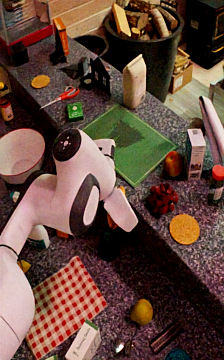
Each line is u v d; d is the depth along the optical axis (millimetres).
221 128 1128
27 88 1573
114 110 1409
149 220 1054
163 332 1022
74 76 1605
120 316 1072
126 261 1199
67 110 1439
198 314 1056
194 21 3530
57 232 1264
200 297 1023
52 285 1145
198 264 946
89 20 3003
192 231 1011
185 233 1008
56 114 1426
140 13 2886
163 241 1011
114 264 1194
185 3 3786
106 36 3241
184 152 1236
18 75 1658
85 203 651
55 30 1742
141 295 1113
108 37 2940
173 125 1336
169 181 1151
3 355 478
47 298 1117
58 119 1403
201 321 1040
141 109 1412
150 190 1100
